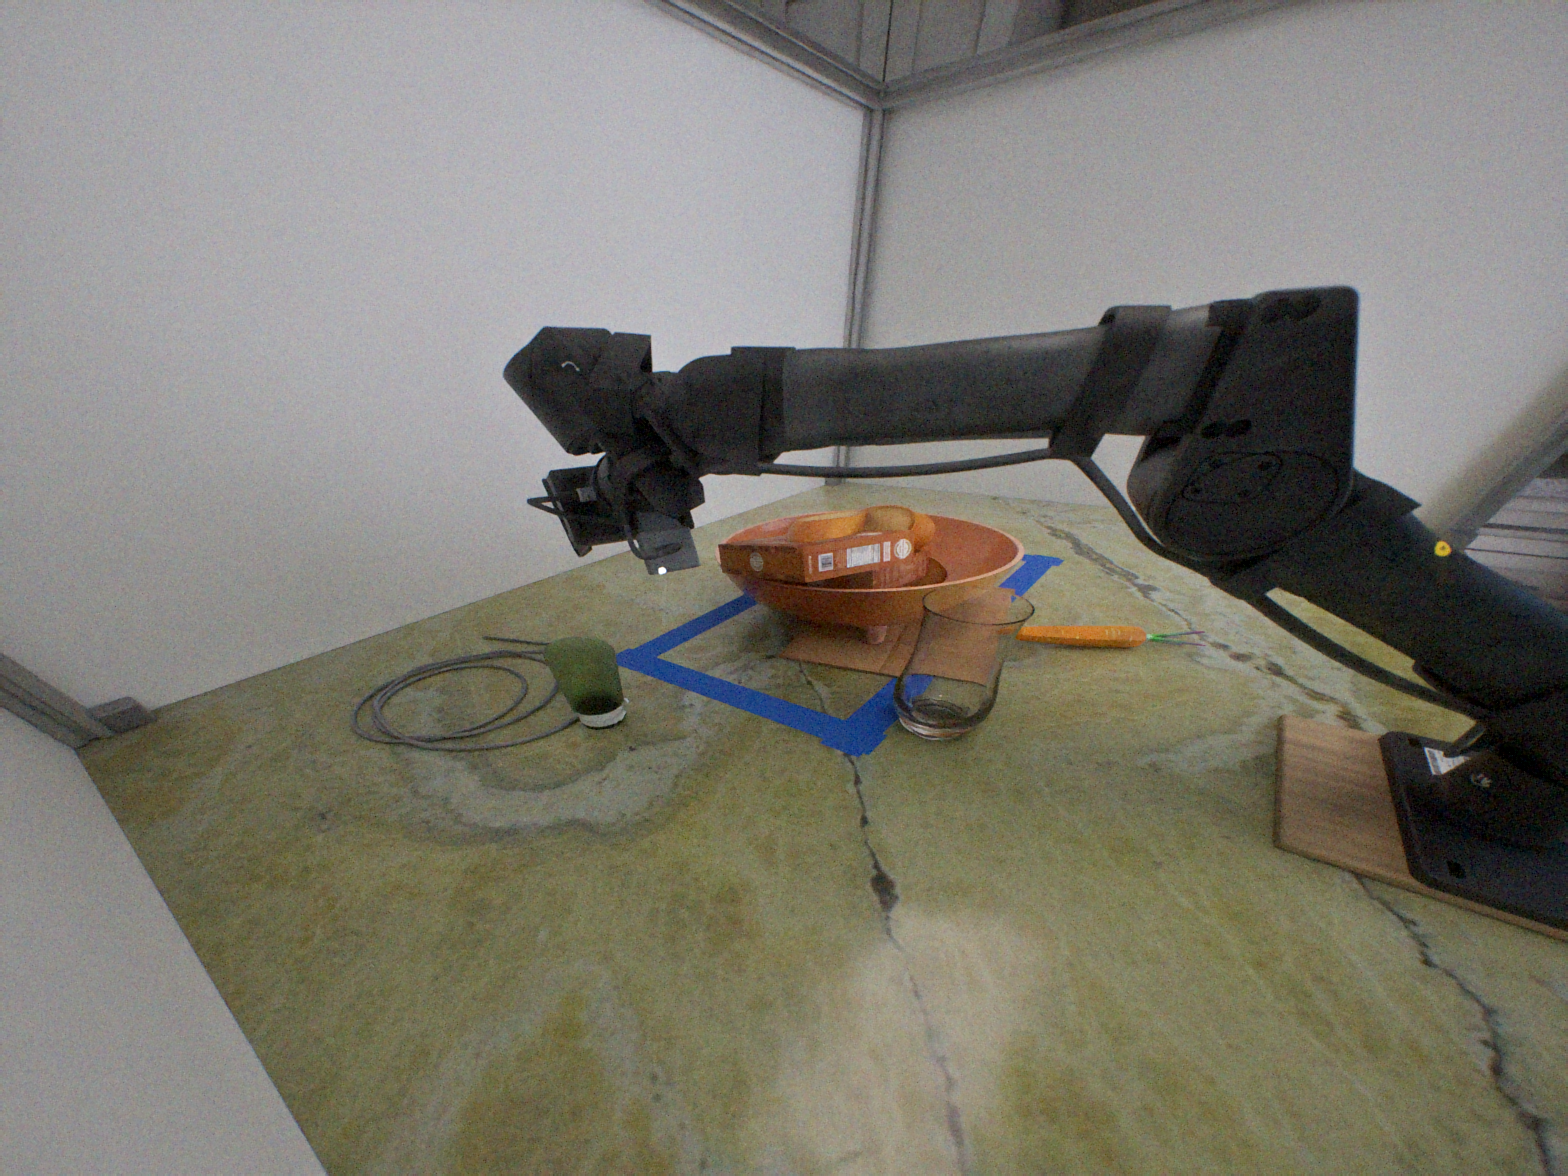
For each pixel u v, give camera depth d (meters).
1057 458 0.252
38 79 0.330
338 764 0.437
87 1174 0.141
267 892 0.333
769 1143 0.219
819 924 0.301
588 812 0.382
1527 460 0.695
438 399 0.576
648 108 0.597
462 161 0.499
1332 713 0.450
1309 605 0.626
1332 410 0.194
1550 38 0.535
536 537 0.746
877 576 0.494
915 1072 0.239
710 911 0.311
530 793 0.400
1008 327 0.923
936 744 0.433
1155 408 0.219
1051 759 0.413
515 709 0.497
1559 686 0.247
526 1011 0.267
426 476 0.603
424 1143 0.223
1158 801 0.372
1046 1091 0.231
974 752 0.423
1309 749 0.401
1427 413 0.732
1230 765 0.400
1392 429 0.759
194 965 0.285
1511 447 0.712
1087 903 0.307
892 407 0.253
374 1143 0.223
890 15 1.260
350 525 0.569
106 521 0.437
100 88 0.347
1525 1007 0.253
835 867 0.334
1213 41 0.639
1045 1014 0.257
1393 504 0.217
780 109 0.719
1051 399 0.230
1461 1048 0.239
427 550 0.642
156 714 0.511
